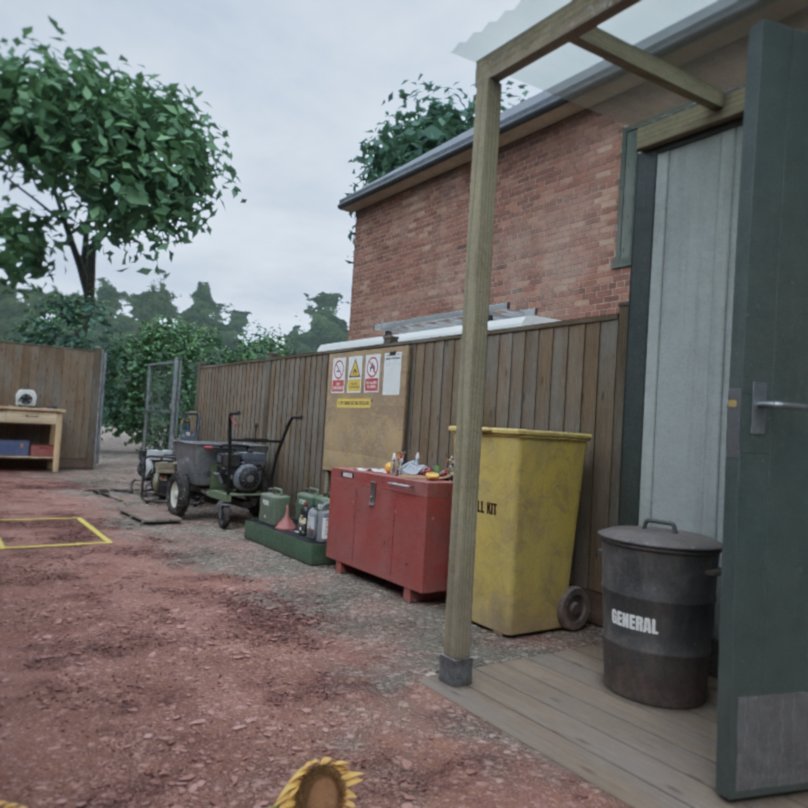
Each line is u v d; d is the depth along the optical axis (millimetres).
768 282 1803
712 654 2692
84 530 5101
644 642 2344
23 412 9404
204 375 8201
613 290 8021
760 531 1783
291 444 6150
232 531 5417
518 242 9389
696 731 2159
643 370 3030
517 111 9474
